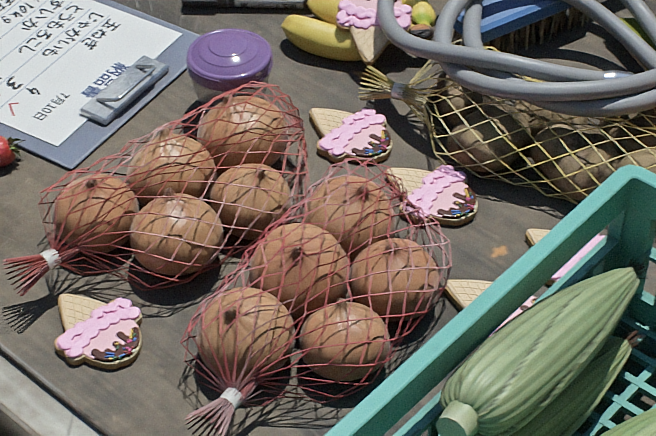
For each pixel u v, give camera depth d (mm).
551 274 1072
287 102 1296
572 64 1449
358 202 1217
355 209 1215
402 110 1399
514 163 1343
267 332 1125
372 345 1126
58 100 1404
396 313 1173
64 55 1455
